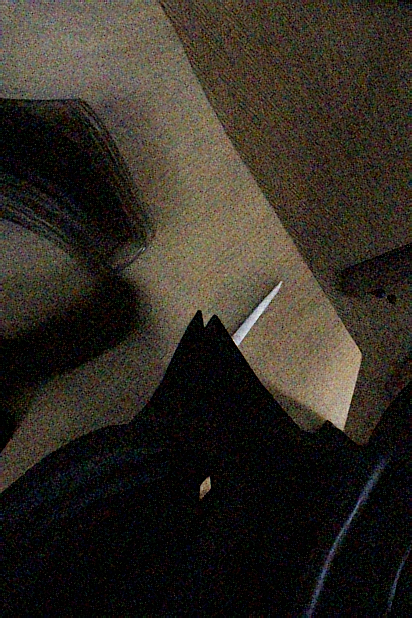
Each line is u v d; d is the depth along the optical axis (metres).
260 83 1.009
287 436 0.100
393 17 1.284
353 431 1.689
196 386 0.104
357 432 1.713
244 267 0.341
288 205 1.169
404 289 1.711
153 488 0.071
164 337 0.298
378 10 1.229
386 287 1.614
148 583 0.065
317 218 1.261
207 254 0.313
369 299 1.552
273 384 0.397
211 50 0.880
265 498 0.080
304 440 0.100
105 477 0.063
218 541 0.052
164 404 0.088
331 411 0.475
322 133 1.196
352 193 1.346
